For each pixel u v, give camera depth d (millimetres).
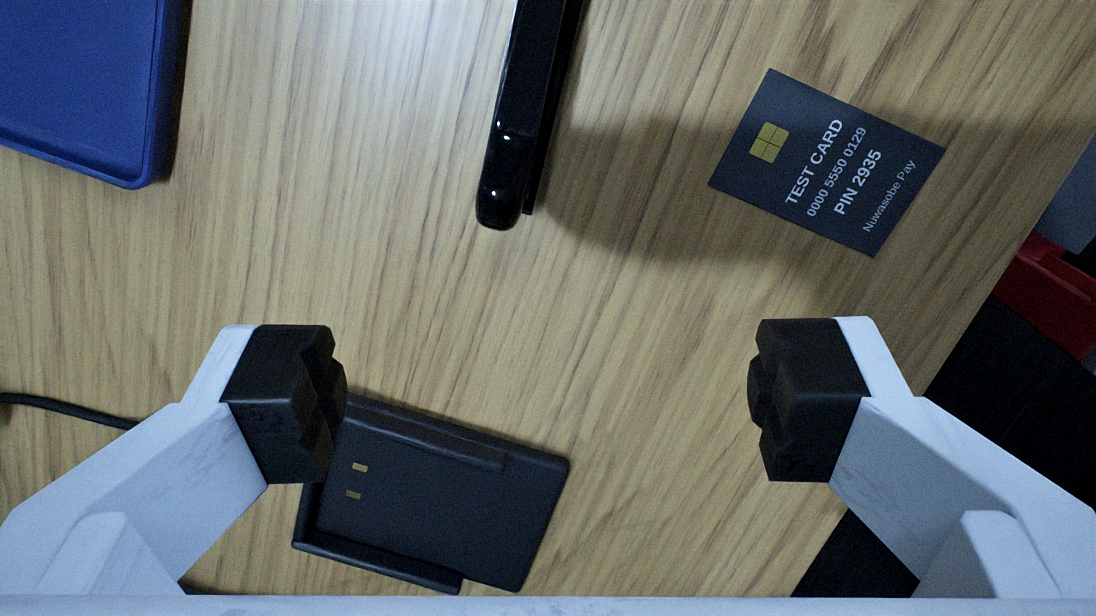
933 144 297
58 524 74
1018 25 276
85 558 71
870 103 293
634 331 347
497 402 371
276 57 305
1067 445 1364
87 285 362
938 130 295
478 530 392
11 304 371
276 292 355
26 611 59
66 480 79
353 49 301
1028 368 1302
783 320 97
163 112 310
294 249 344
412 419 366
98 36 303
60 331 376
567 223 326
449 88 305
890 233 315
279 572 439
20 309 372
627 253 330
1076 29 275
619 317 344
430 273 343
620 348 351
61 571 70
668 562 408
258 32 302
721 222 320
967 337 1286
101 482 78
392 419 360
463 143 314
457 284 344
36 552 71
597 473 385
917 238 315
